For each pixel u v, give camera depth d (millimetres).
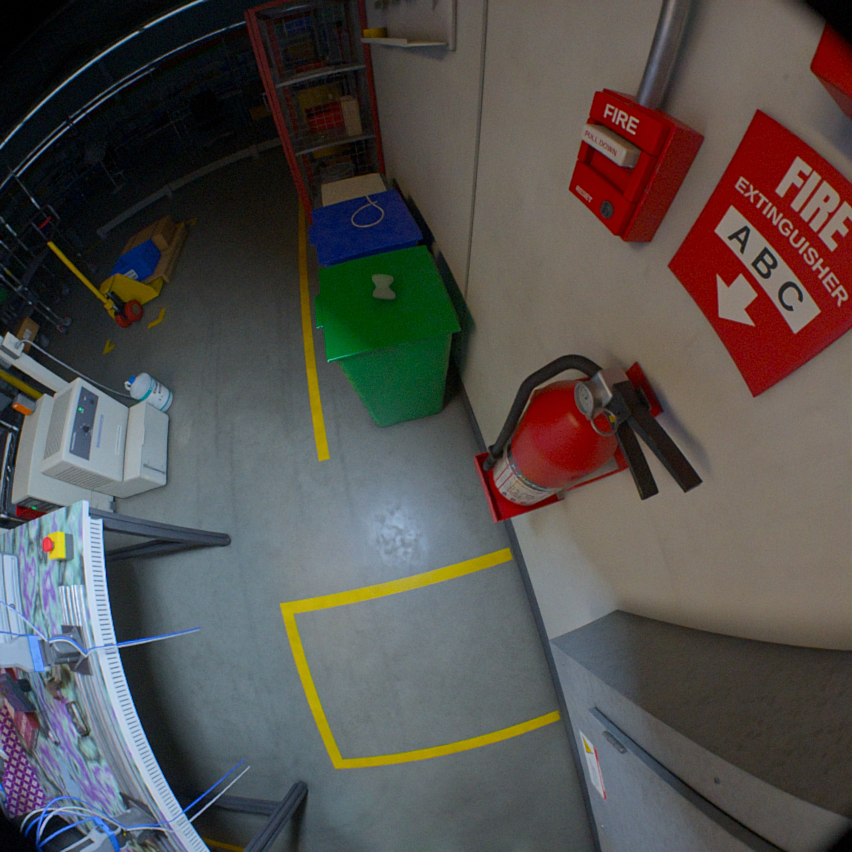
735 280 170
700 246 190
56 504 869
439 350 943
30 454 757
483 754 912
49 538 418
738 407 211
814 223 83
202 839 549
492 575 1189
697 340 240
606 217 238
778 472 176
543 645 1063
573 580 693
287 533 1253
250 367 1549
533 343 608
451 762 901
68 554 457
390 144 1270
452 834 732
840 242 70
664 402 311
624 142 172
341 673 1051
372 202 1100
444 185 778
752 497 208
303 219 2030
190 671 1004
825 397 122
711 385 238
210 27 3062
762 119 72
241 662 1045
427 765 896
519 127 353
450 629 1118
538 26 180
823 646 106
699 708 156
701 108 113
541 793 810
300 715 972
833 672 76
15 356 624
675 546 331
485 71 334
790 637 147
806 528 147
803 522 150
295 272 1798
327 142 1419
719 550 255
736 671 170
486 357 940
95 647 372
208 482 1331
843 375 103
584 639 431
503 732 948
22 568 437
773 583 180
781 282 130
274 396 1482
